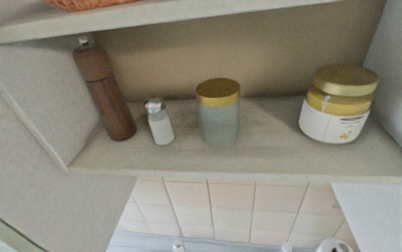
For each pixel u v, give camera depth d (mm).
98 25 203
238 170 288
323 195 617
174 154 332
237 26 358
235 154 313
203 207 766
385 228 337
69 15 212
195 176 303
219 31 367
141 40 399
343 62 368
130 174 325
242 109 407
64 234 357
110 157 347
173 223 885
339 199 487
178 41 389
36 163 308
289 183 605
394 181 250
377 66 329
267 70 399
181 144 349
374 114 337
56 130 323
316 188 601
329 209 657
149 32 387
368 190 381
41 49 298
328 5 319
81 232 397
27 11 277
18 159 282
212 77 426
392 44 296
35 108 289
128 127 369
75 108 363
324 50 361
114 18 196
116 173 329
